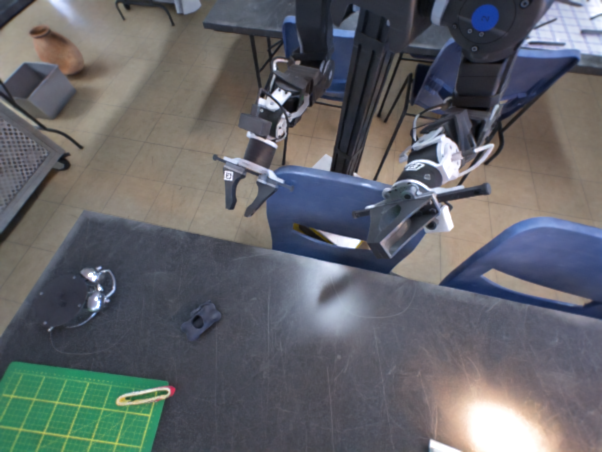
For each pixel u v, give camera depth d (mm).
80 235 636
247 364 508
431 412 469
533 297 755
